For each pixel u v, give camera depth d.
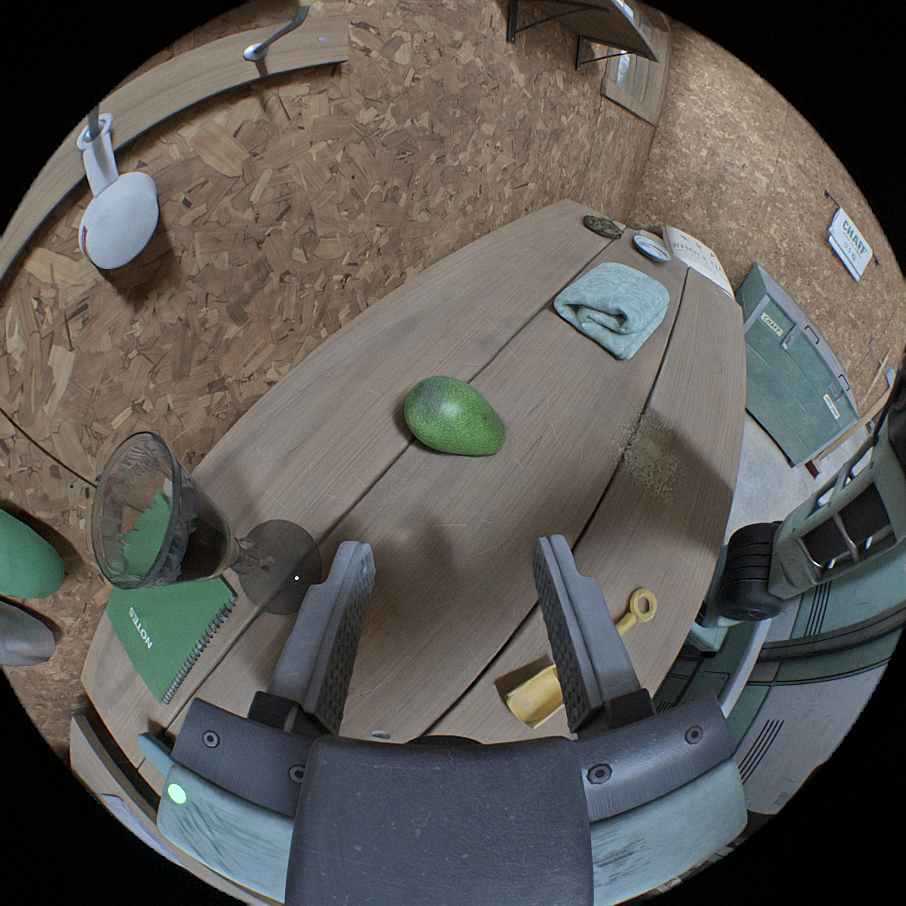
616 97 0.368
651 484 0.311
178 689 0.195
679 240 1.061
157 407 0.230
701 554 0.275
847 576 0.130
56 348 0.093
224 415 0.319
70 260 0.066
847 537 0.088
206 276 0.202
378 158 0.248
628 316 0.328
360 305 0.405
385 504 0.299
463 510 0.299
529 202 0.549
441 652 0.244
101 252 0.075
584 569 0.275
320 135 0.178
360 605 0.104
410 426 0.280
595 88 0.324
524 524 0.294
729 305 0.499
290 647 0.072
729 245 1.063
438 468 0.315
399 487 0.307
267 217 0.212
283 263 0.266
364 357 0.372
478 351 0.379
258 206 0.196
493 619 0.257
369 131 0.209
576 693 0.062
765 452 1.246
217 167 0.132
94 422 0.163
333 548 0.280
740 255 1.046
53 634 0.104
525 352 0.380
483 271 0.452
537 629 0.253
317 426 0.333
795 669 0.146
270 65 0.065
